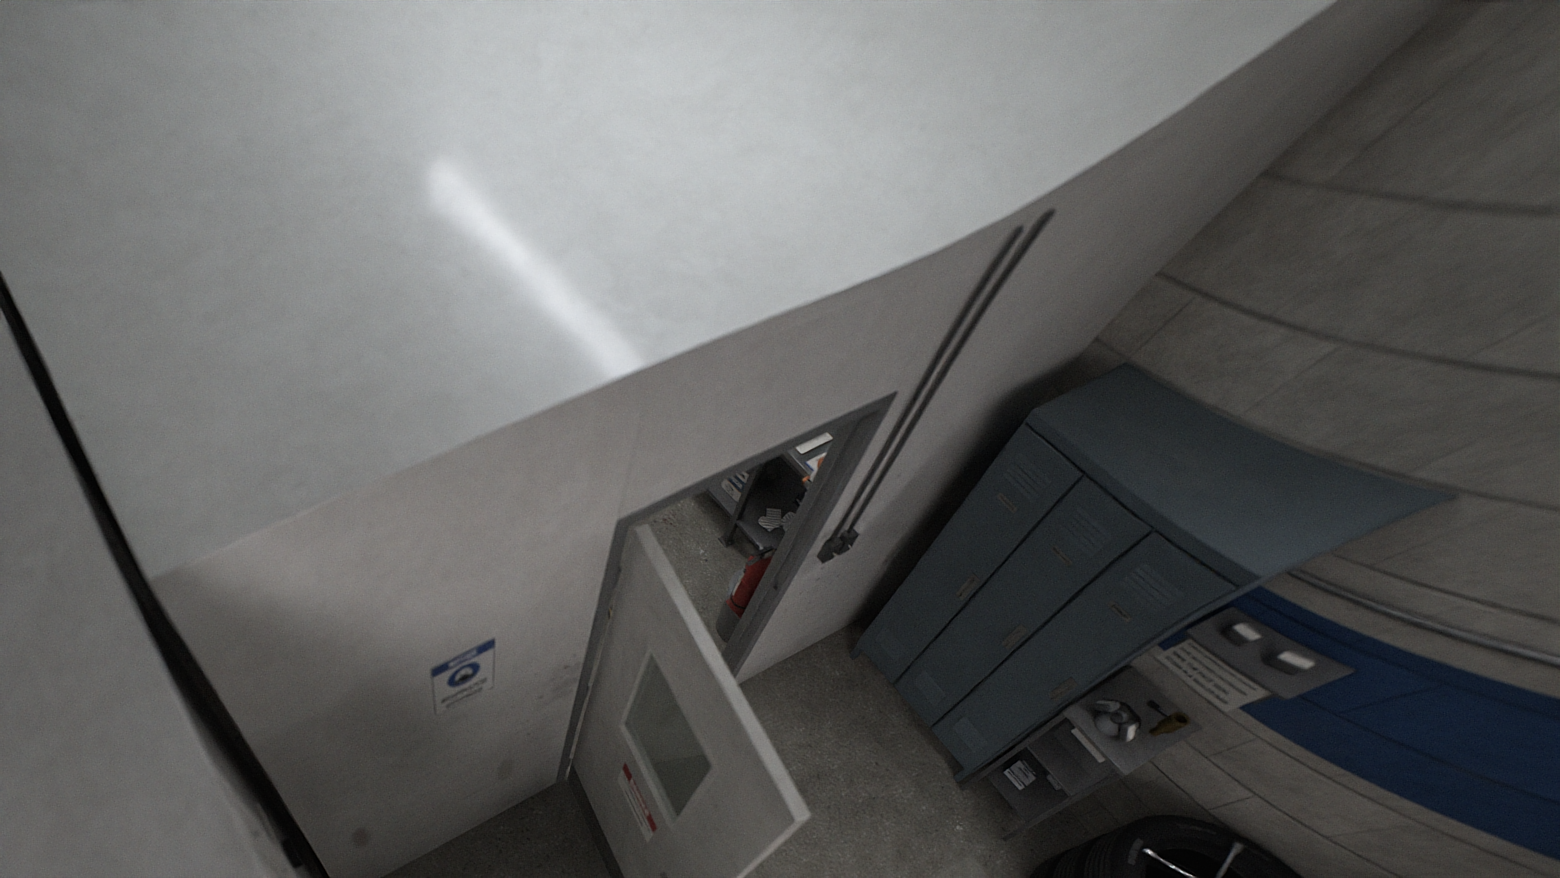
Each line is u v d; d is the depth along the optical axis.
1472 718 2.989
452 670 2.672
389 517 1.895
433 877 4.142
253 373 1.913
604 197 2.200
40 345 1.964
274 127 2.343
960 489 3.823
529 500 2.124
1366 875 3.377
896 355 2.469
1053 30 2.408
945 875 4.147
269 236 2.129
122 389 1.895
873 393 2.598
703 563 4.941
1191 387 3.006
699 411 2.189
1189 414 2.980
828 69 2.438
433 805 3.656
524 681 3.050
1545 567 2.779
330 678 2.335
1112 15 2.397
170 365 1.927
